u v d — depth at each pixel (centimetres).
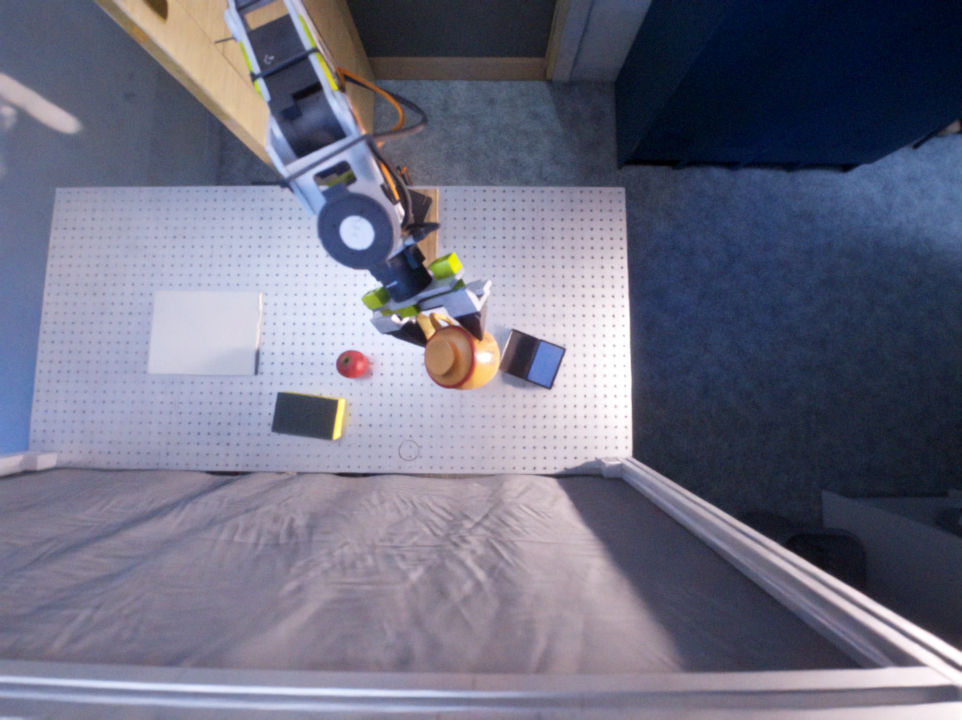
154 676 20.6
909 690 19.9
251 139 76.1
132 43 115.7
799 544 137.6
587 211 79.6
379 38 160.8
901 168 155.9
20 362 88.3
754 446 146.1
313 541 45.8
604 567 40.9
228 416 76.0
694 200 154.6
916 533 111.4
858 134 126.8
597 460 75.2
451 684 20.5
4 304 85.0
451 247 78.9
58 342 77.3
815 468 145.4
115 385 76.5
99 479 69.0
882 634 24.2
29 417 90.1
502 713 18.8
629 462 71.0
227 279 78.4
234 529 48.8
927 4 80.2
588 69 152.3
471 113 157.8
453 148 156.5
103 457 75.3
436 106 158.1
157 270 78.6
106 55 107.6
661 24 116.0
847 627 27.3
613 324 77.6
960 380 148.3
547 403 76.2
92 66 103.7
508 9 162.0
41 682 20.0
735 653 27.7
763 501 144.4
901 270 152.1
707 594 35.4
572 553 43.5
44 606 32.3
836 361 149.0
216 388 76.5
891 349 149.4
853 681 20.5
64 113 96.9
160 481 67.9
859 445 146.1
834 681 20.5
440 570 39.9
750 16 84.9
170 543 44.8
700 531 45.5
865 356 149.1
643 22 129.4
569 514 56.0
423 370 76.8
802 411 147.3
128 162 115.6
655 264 152.3
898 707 18.7
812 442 146.3
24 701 18.6
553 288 78.2
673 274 151.9
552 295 78.7
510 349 76.8
